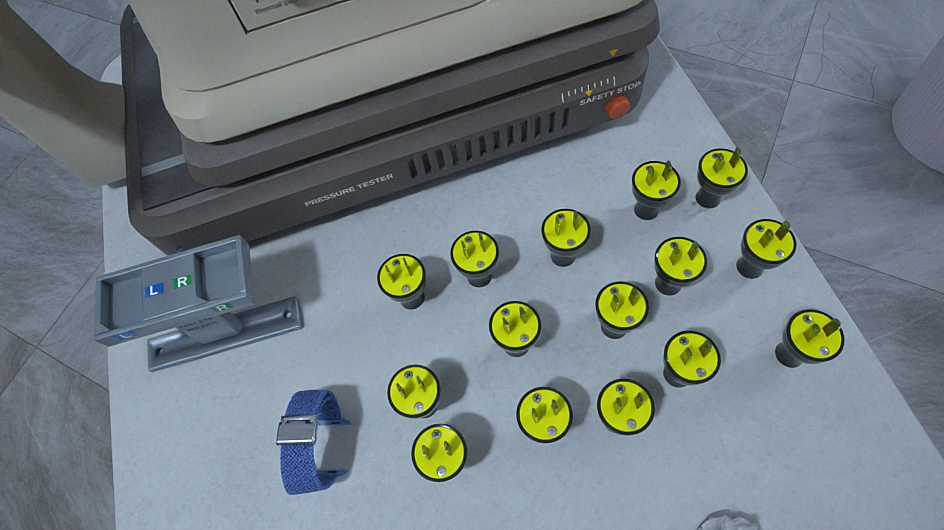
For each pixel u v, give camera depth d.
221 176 0.384
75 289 1.366
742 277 0.409
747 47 1.472
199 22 0.315
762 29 1.494
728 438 0.363
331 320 0.428
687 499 0.351
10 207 1.501
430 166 0.438
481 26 0.364
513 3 0.363
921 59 1.401
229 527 0.371
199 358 0.424
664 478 0.357
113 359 0.432
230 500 0.379
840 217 1.240
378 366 0.408
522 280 0.426
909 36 1.436
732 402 0.372
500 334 0.367
